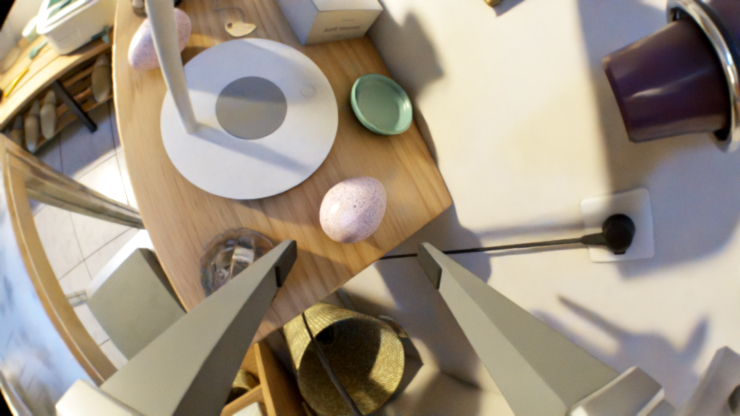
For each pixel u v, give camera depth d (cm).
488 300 7.0
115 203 33.0
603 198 19.3
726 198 8.2
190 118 15.3
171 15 6.3
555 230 26.0
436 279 9.9
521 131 24.3
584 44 14.9
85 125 44.6
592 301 24.7
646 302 18.3
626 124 9.1
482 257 37.3
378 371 75.7
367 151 29.5
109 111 56.5
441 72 28.0
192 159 17.3
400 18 27.6
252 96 20.9
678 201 13.1
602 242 19.2
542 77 19.7
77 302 31.5
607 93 15.6
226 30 20.7
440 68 27.8
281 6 24.7
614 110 15.7
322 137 24.6
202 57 17.9
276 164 21.7
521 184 27.2
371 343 84.4
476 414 50.1
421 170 33.8
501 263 34.8
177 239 16.9
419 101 32.8
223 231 19.6
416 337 72.3
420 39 27.4
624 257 19.1
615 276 21.3
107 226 55.6
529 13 17.0
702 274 11.5
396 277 62.5
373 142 30.1
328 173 26.3
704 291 11.3
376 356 80.5
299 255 23.3
